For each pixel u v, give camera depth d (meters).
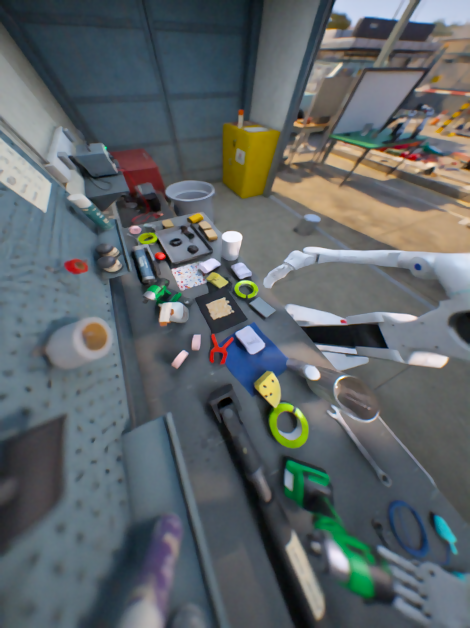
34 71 1.434
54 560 0.214
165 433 0.400
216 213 2.654
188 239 1.089
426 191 3.167
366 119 2.976
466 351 0.364
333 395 0.463
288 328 0.730
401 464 0.484
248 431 0.525
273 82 1.894
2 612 0.168
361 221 2.549
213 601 0.275
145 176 1.869
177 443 0.387
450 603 0.291
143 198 1.535
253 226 2.448
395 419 1.125
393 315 0.578
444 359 0.476
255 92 2.166
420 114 8.116
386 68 2.301
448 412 1.149
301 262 0.758
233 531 0.413
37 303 0.368
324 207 2.791
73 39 1.467
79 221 0.752
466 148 4.827
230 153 2.565
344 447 0.504
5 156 0.505
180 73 1.880
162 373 0.622
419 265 0.485
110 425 0.385
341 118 2.770
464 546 0.402
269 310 0.751
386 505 0.438
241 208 2.750
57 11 1.337
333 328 0.830
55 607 0.198
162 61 1.757
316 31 1.361
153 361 0.646
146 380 0.608
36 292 0.379
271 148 2.267
